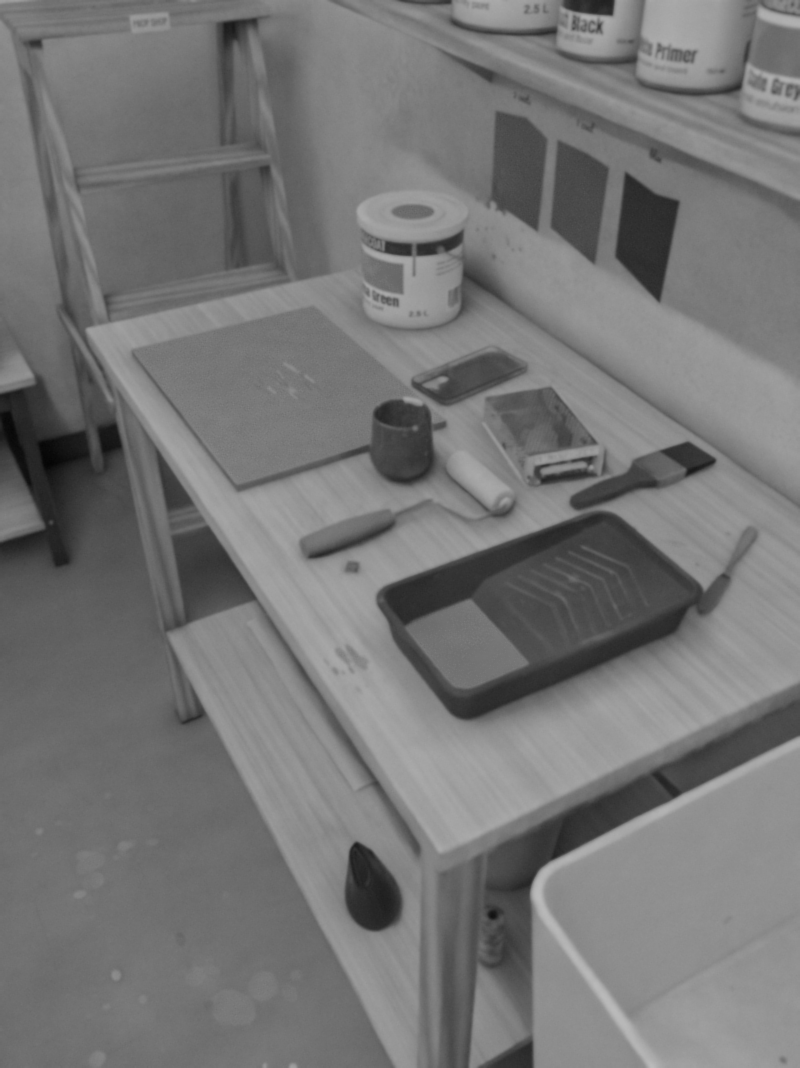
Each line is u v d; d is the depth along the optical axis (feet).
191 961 5.537
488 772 2.997
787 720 4.544
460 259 5.119
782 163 2.849
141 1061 5.130
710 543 3.841
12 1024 5.279
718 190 3.978
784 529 3.908
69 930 5.683
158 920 5.727
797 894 3.651
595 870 2.850
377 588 3.641
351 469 4.230
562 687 3.263
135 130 8.068
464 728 3.129
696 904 3.283
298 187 7.570
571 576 3.515
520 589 3.496
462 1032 3.637
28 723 6.862
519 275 5.354
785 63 2.952
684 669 3.325
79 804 6.344
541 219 5.040
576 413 4.575
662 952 3.338
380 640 3.432
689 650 3.394
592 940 3.052
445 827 2.847
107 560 8.207
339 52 6.380
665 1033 3.423
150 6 6.262
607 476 4.188
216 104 8.262
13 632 7.554
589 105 3.446
